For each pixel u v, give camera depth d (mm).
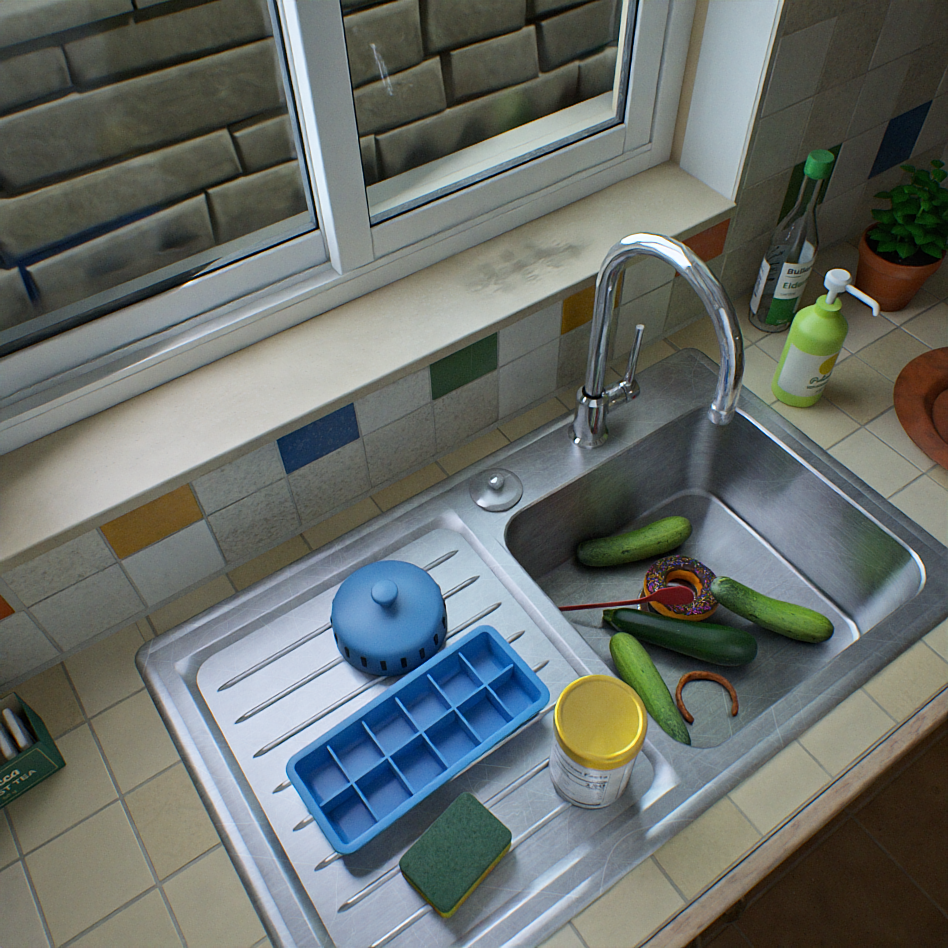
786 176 1198
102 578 931
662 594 1135
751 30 1018
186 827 857
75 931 801
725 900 807
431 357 1000
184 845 846
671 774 878
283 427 933
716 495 1305
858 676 939
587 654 963
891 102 1232
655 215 1149
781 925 1614
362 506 1099
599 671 950
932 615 983
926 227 1191
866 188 1353
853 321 1296
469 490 1108
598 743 773
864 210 1397
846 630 1167
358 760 894
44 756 864
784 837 841
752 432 1184
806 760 887
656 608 1165
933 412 1172
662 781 876
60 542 855
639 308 1199
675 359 1247
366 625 939
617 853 832
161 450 910
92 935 798
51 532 847
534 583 1021
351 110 890
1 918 809
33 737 896
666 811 856
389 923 804
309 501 1052
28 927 804
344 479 1064
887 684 937
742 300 1330
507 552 1048
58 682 956
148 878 828
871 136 1260
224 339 980
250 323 988
